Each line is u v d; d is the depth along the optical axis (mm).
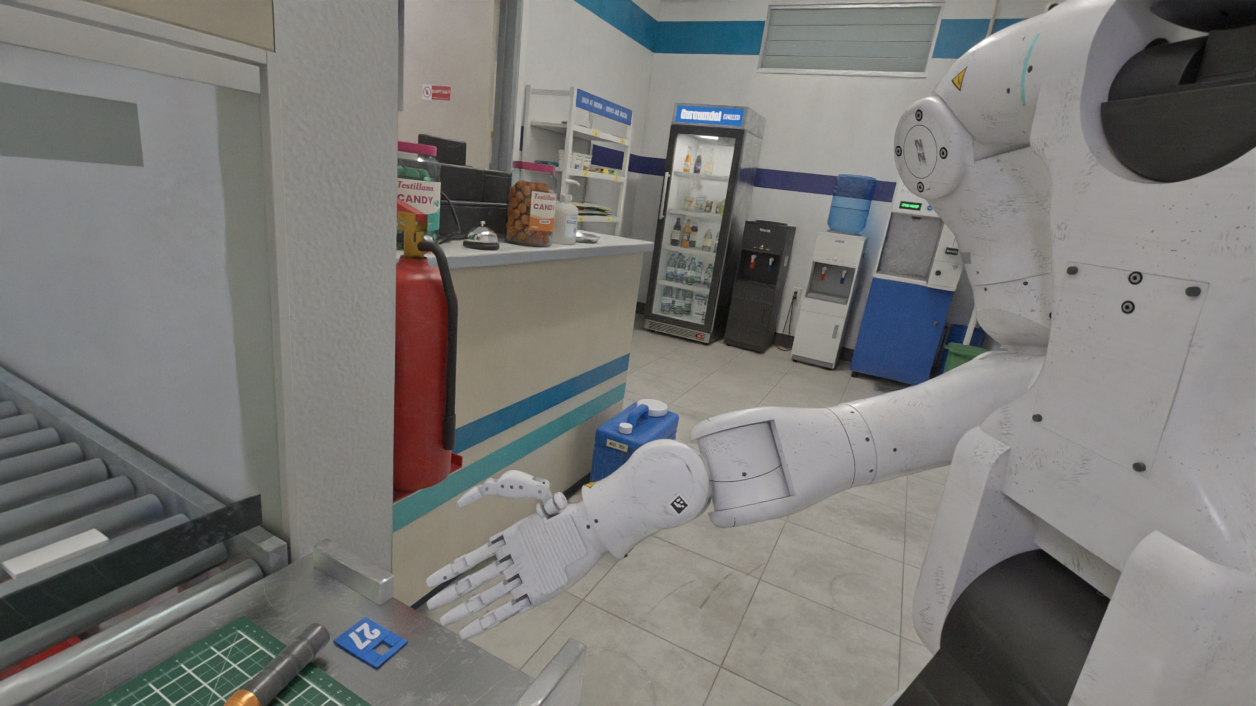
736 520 485
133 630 559
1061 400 394
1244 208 287
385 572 639
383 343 756
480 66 3330
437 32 3422
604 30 4012
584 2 3733
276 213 583
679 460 496
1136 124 344
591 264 1768
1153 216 330
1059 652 400
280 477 674
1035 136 405
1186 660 311
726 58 4476
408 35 3527
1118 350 354
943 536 489
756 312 4336
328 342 681
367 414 761
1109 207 355
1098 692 354
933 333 3776
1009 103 434
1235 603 299
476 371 1389
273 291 608
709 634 1496
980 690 447
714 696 1311
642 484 499
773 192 4514
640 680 1328
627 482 503
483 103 3372
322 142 615
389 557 866
